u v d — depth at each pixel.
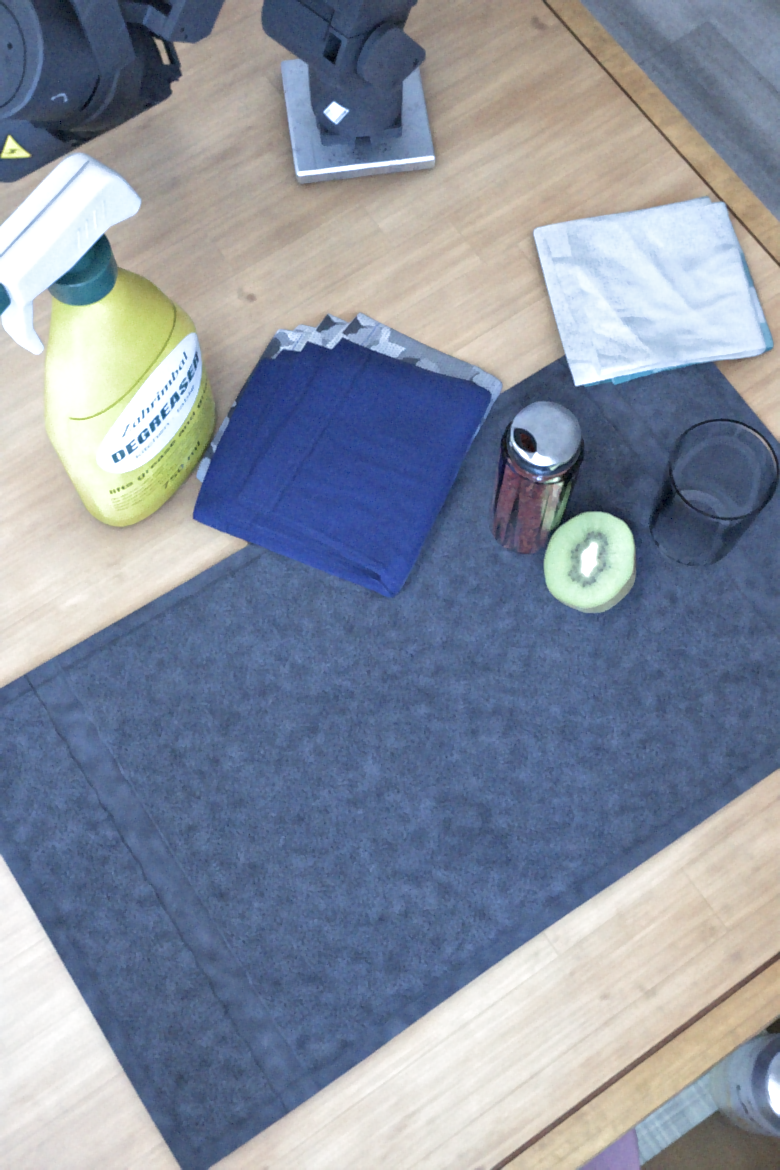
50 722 0.823
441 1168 0.748
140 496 0.834
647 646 0.837
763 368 0.901
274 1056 0.763
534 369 0.902
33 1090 0.761
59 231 0.621
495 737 0.819
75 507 0.872
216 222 0.938
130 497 0.828
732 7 1.917
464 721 0.823
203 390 0.830
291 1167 0.748
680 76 1.880
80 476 0.795
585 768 0.813
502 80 0.974
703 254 0.917
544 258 0.923
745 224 0.939
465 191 0.945
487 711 0.824
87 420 0.740
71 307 0.682
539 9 0.994
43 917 0.787
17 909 0.792
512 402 0.889
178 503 0.872
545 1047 0.768
